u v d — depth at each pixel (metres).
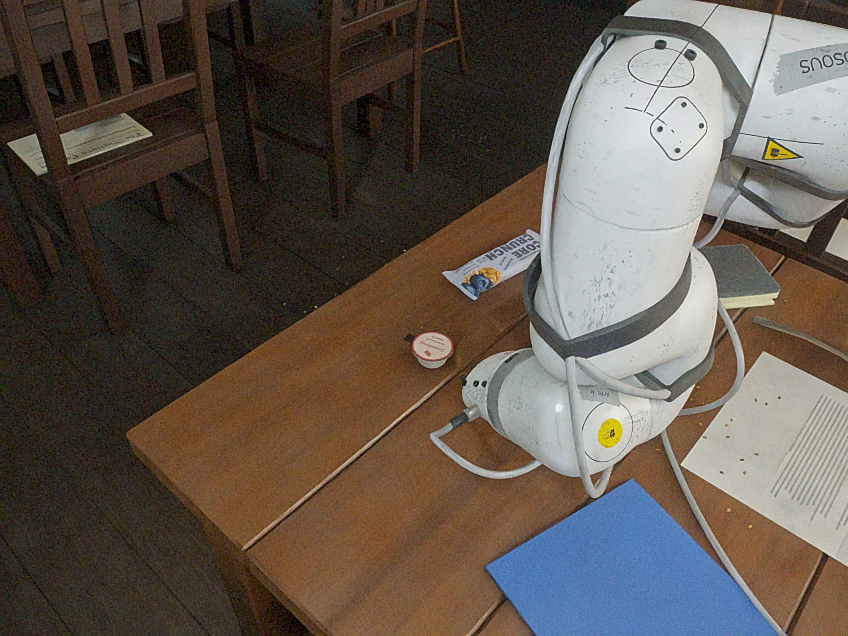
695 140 0.321
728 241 0.934
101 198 1.615
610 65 0.342
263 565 0.571
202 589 1.317
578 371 0.421
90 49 3.283
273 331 1.856
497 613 0.546
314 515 0.608
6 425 1.595
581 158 0.345
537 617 0.540
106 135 1.699
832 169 0.381
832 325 0.812
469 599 0.554
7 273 1.809
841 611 0.551
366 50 2.154
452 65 3.215
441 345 0.741
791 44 0.359
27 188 1.835
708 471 0.652
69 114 1.449
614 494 0.626
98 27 1.698
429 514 0.612
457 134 2.707
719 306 0.581
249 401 0.703
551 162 0.376
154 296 1.948
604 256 0.365
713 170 0.339
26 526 1.402
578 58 3.325
